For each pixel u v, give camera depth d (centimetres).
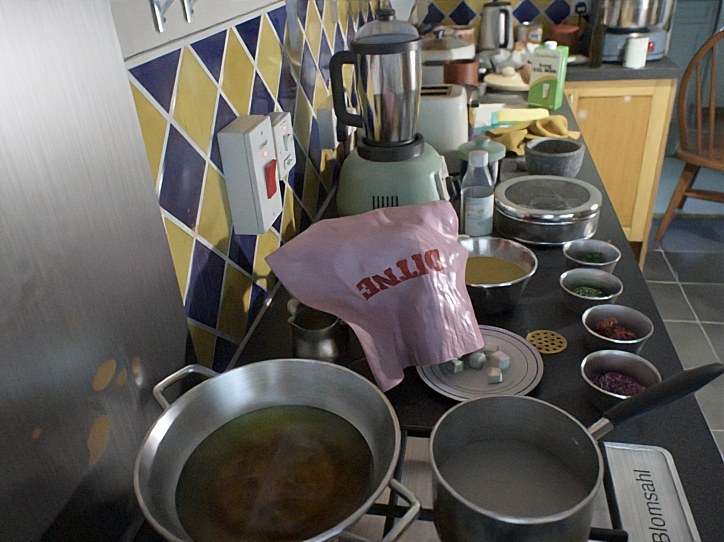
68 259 51.5
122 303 59.5
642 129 243.6
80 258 53.0
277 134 93.4
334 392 65.9
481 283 95.1
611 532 54.4
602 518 60.7
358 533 60.9
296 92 113.5
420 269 79.3
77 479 53.7
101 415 56.8
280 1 103.0
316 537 47.2
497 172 131.5
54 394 50.4
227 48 82.5
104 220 56.2
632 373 77.8
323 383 66.4
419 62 109.2
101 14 54.9
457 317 81.0
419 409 76.8
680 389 55.9
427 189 114.5
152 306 65.0
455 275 82.8
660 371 80.2
